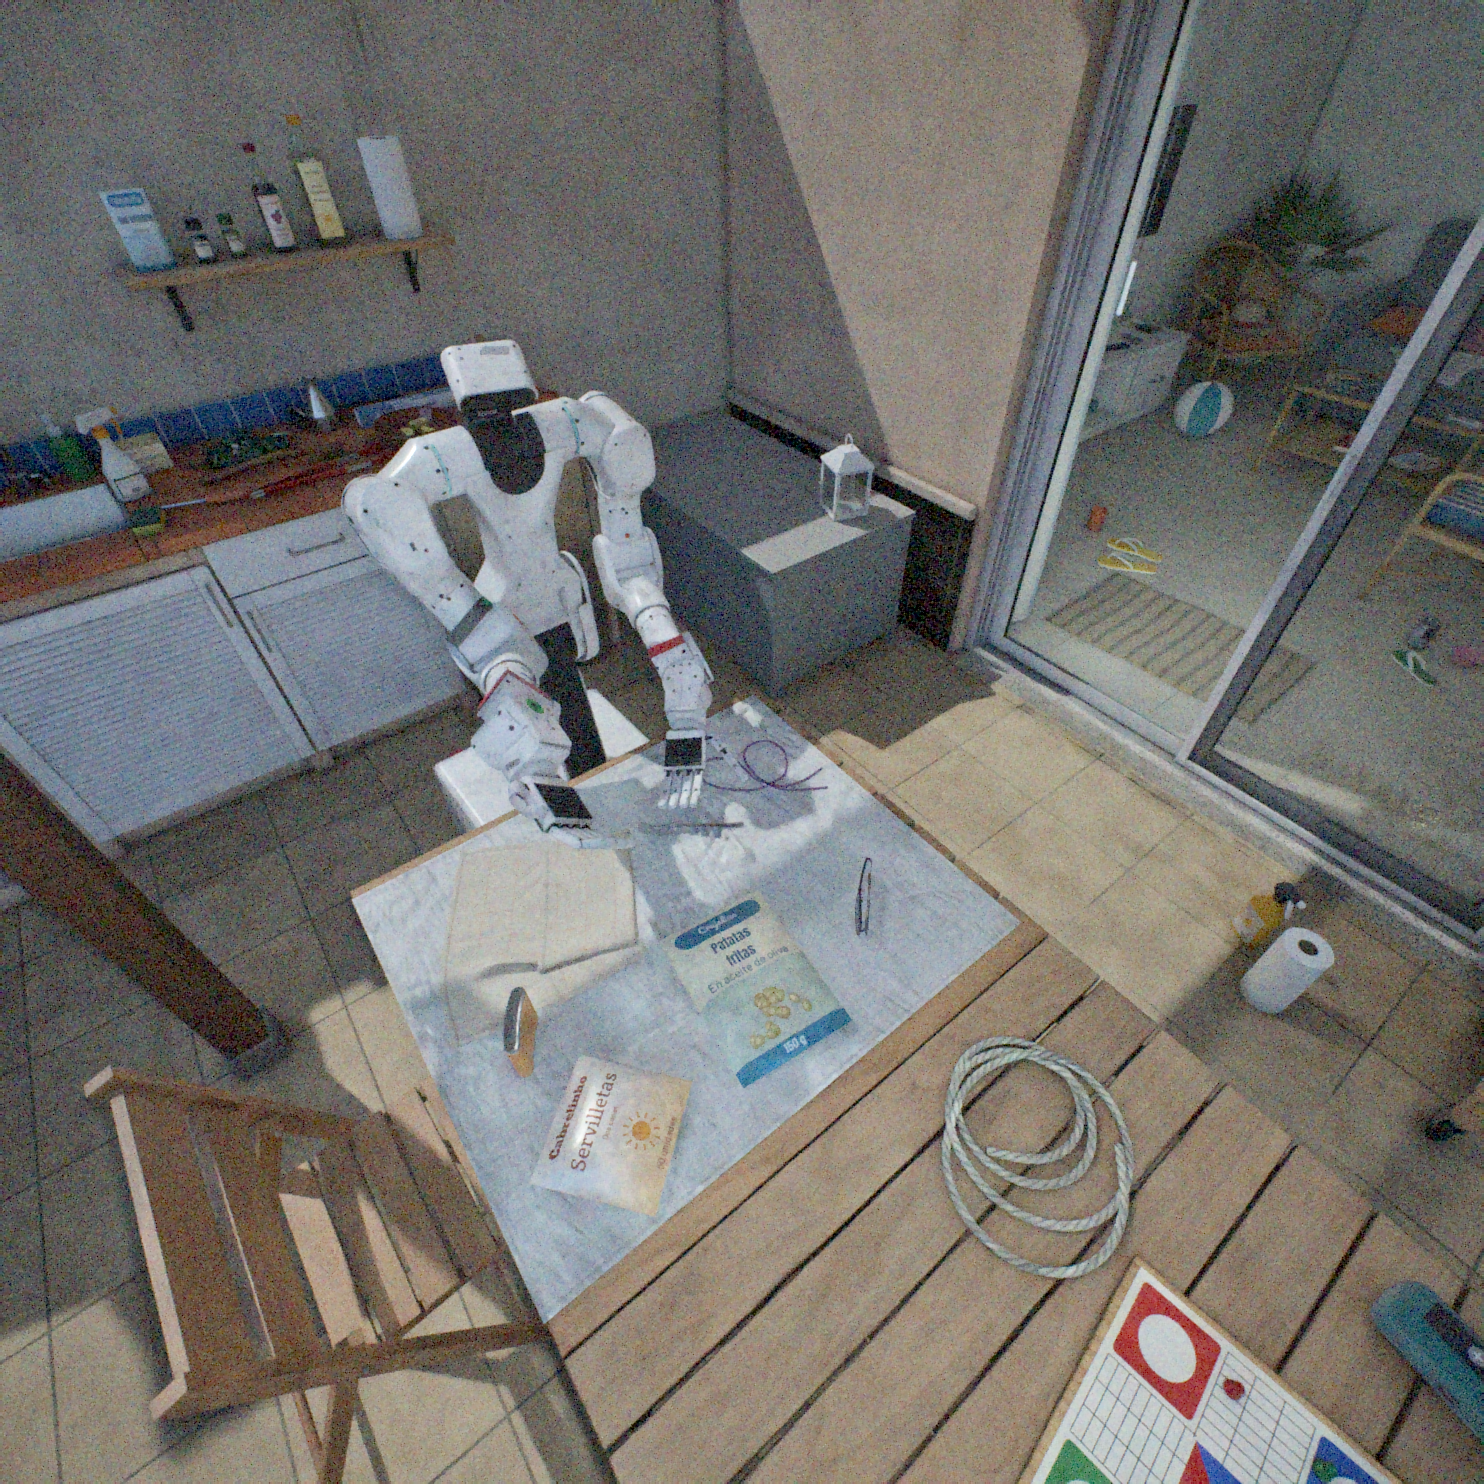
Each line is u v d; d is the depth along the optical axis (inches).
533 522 53.95
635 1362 33.58
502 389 45.54
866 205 94.49
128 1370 55.91
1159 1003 75.98
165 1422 53.84
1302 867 87.84
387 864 88.90
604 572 62.49
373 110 83.75
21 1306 58.72
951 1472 31.01
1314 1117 68.11
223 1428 53.59
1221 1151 39.62
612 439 53.39
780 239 108.43
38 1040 73.91
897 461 108.84
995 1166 38.77
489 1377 55.51
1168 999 76.28
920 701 109.20
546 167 96.98
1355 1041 73.09
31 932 82.60
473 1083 42.29
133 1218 62.96
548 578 58.08
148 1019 75.39
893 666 115.02
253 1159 42.37
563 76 92.71
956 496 102.98
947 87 80.20
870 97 87.77
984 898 50.86
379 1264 45.27
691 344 123.53
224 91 76.06
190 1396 29.37
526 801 38.44
